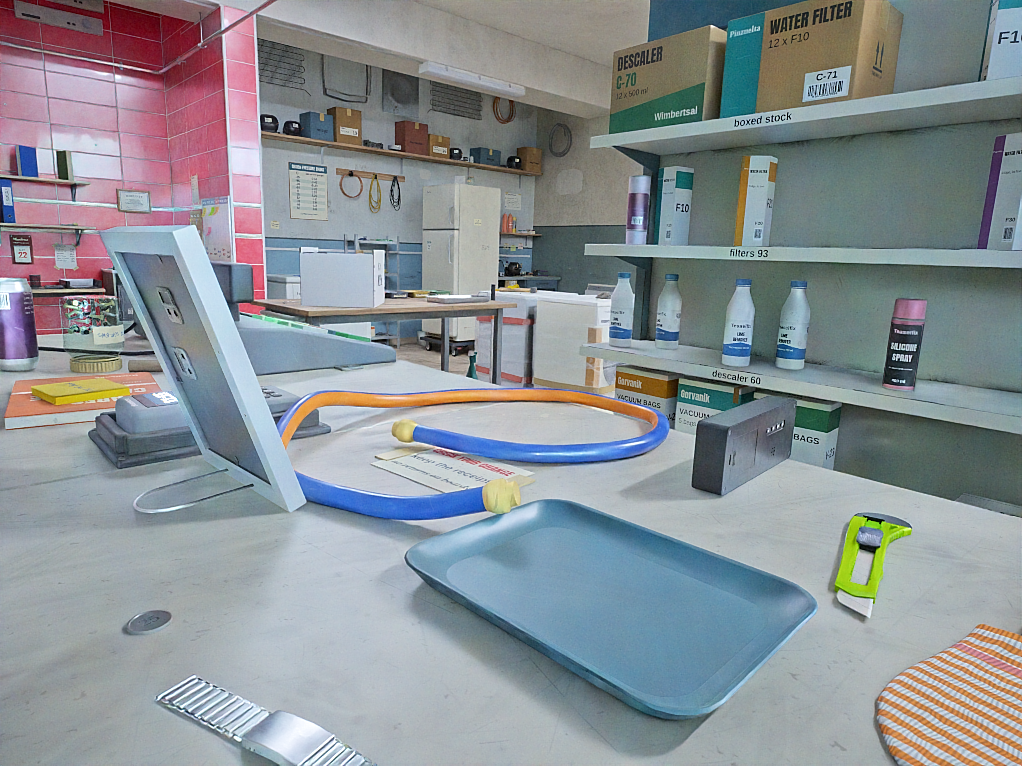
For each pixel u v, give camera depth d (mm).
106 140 5614
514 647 322
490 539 427
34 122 5267
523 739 261
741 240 1739
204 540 427
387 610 351
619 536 435
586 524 454
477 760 249
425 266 7333
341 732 262
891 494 554
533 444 605
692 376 1988
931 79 1574
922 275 1633
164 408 595
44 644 312
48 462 567
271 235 6702
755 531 469
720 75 1736
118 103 5628
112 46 5532
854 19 1432
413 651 316
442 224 7016
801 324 1712
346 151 7098
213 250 5334
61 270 5552
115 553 406
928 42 1571
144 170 5842
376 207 7454
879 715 278
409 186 7698
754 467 578
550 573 390
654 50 1811
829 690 297
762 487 561
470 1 5674
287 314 3241
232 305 1025
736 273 2002
